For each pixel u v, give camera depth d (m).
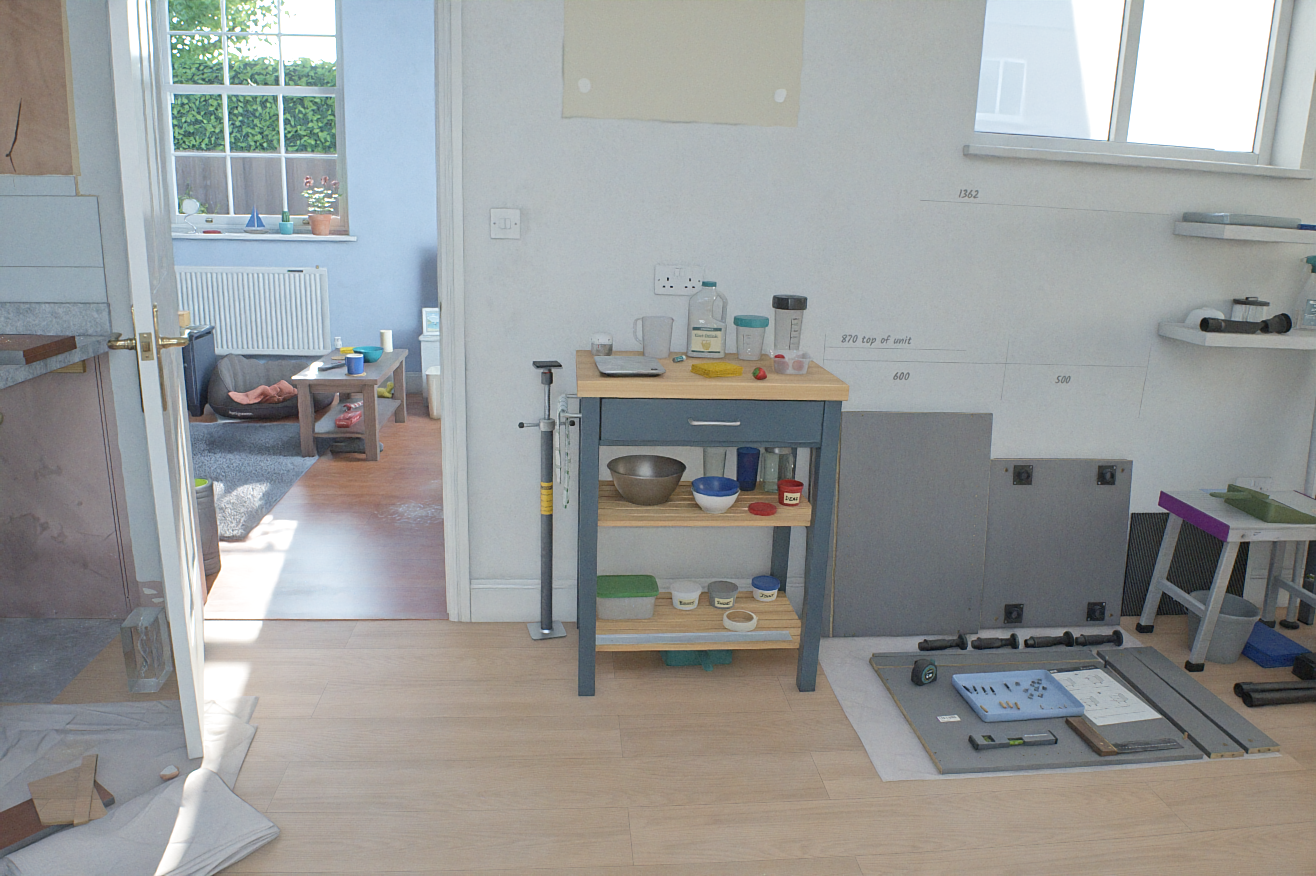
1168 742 2.268
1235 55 2.799
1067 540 2.925
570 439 2.760
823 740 2.296
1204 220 2.636
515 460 2.761
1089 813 2.025
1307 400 2.965
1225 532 2.544
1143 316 2.829
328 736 2.229
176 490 2.166
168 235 2.603
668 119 2.541
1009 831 1.963
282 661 2.575
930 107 2.598
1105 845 1.918
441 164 2.505
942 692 2.502
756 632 2.577
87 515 2.682
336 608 2.921
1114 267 2.778
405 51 5.516
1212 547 3.050
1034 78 2.763
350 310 5.899
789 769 2.172
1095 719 2.376
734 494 2.458
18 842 1.757
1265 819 2.000
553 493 2.800
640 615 2.646
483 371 2.681
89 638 2.646
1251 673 2.675
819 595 2.450
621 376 2.291
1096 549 2.939
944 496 2.831
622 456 2.622
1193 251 2.788
